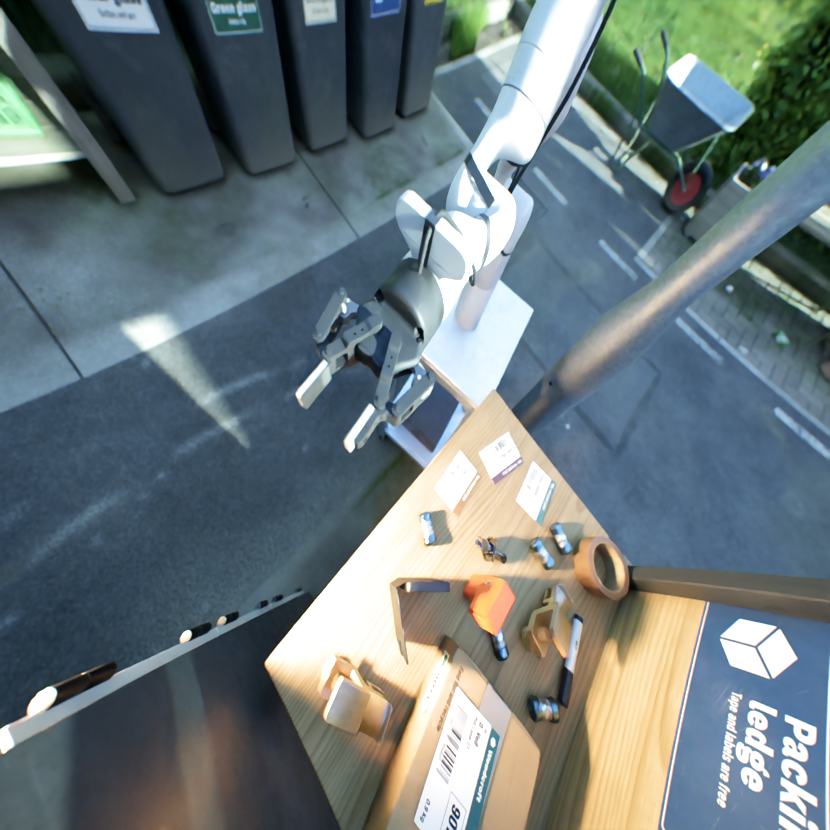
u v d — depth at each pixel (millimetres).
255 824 354
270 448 1421
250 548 1271
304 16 1671
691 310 2624
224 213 1799
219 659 440
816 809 333
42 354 1349
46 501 1193
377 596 532
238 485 1338
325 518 1376
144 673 348
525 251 2392
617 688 531
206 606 1181
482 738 430
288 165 2055
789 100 2927
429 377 277
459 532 606
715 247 615
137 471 1276
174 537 1229
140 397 1369
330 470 1453
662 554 1758
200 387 1440
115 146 1762
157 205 1707
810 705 373
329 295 1794
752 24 4882
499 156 375
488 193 358
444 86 2869
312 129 2032
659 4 4432
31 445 1240
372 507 1443
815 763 348
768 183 556
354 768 456
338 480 1446
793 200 535
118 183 1606
